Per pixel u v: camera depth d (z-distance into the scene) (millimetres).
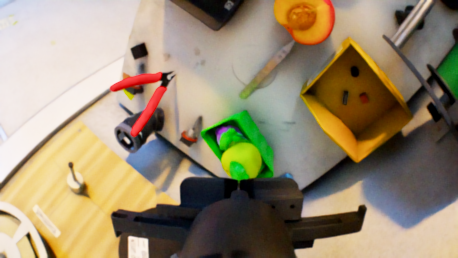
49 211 277
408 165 210
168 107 433
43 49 499
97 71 559
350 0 217
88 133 411
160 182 445
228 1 277
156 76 335
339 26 243
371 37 231
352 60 256
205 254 74
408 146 228
